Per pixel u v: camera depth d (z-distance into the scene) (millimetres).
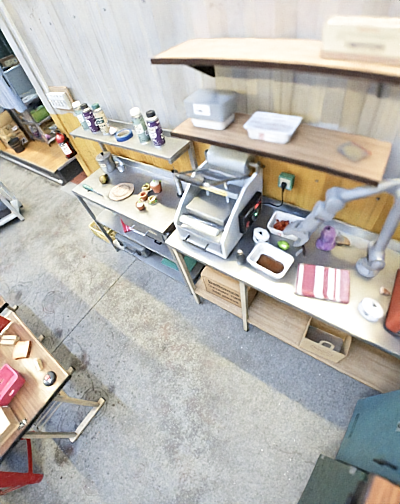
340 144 850
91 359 1926
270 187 1348
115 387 1774
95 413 1664
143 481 1400
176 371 1788
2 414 1009
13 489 1325
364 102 815
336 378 1599
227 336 1890
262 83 943
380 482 648
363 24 506
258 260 1219
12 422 1007
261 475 1346
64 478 1444
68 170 3470
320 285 1085
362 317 982
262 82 939
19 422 1037
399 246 1105
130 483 1400
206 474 1387
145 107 1425
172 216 1540
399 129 782
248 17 796
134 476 1422
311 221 970
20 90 3631
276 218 1350
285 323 1637
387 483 643
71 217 3034
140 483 1395
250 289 1575
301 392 1586
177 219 1257
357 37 531
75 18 1158
